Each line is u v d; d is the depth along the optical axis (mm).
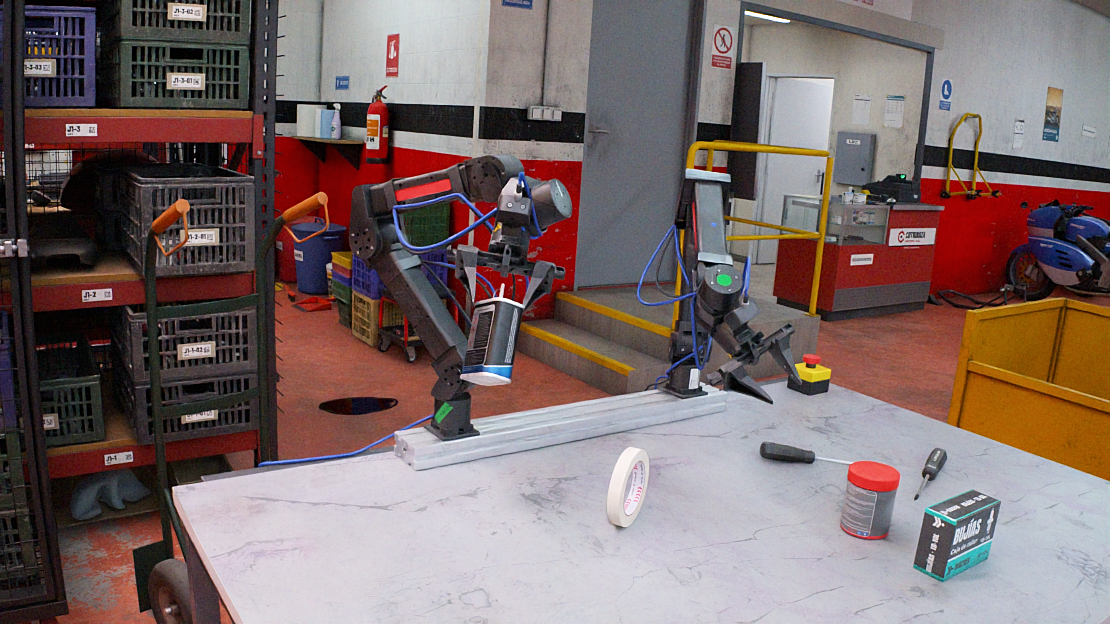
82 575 2475
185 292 2660
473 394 4489
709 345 1614
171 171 2886
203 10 2494
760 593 1060
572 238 5483
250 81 2673
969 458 1559
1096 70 9345
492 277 5209
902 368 5533
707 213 1539
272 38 2629
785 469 1468
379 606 980
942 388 5124
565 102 5218
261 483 1277
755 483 1403
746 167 6074
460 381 1366
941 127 7595
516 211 1190
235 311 2682
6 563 2050
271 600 970
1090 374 3914
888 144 7864
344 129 6704
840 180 8274
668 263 6109
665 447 1540
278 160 7040
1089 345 3909
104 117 2399
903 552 1181
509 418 1530
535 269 1222
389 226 1417
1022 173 8692
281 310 6014
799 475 1445
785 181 9454
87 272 2524
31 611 1961
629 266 5909
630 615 998
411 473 1359
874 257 6931
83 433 2569
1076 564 1149
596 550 1151
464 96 5096
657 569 1109
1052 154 9033
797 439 1618
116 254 2846
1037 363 3971
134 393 2557
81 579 2453
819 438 1629
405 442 1387
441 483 1330
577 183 5408
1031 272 8374
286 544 1103
